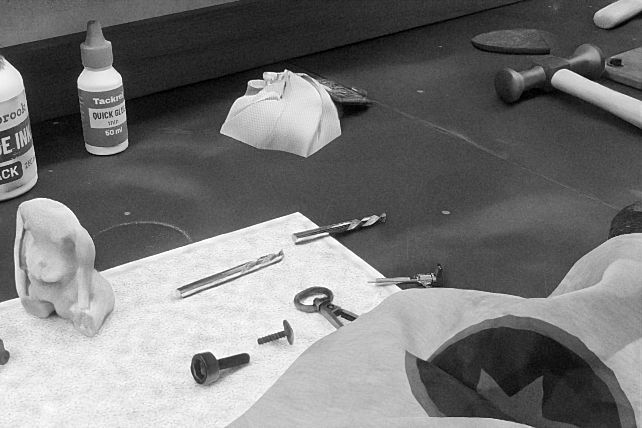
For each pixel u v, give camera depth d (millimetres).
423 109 825
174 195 669
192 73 865
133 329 515
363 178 699
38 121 781
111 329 514
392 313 507
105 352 495
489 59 951
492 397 444
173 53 842
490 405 403
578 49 887
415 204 662
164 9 841
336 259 585
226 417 451
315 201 664
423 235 622
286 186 685
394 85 879
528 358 437
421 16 1039
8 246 602
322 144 748
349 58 948
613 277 437
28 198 662
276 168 712
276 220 630
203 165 715
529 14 1102
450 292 499
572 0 1161
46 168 707
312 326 520
